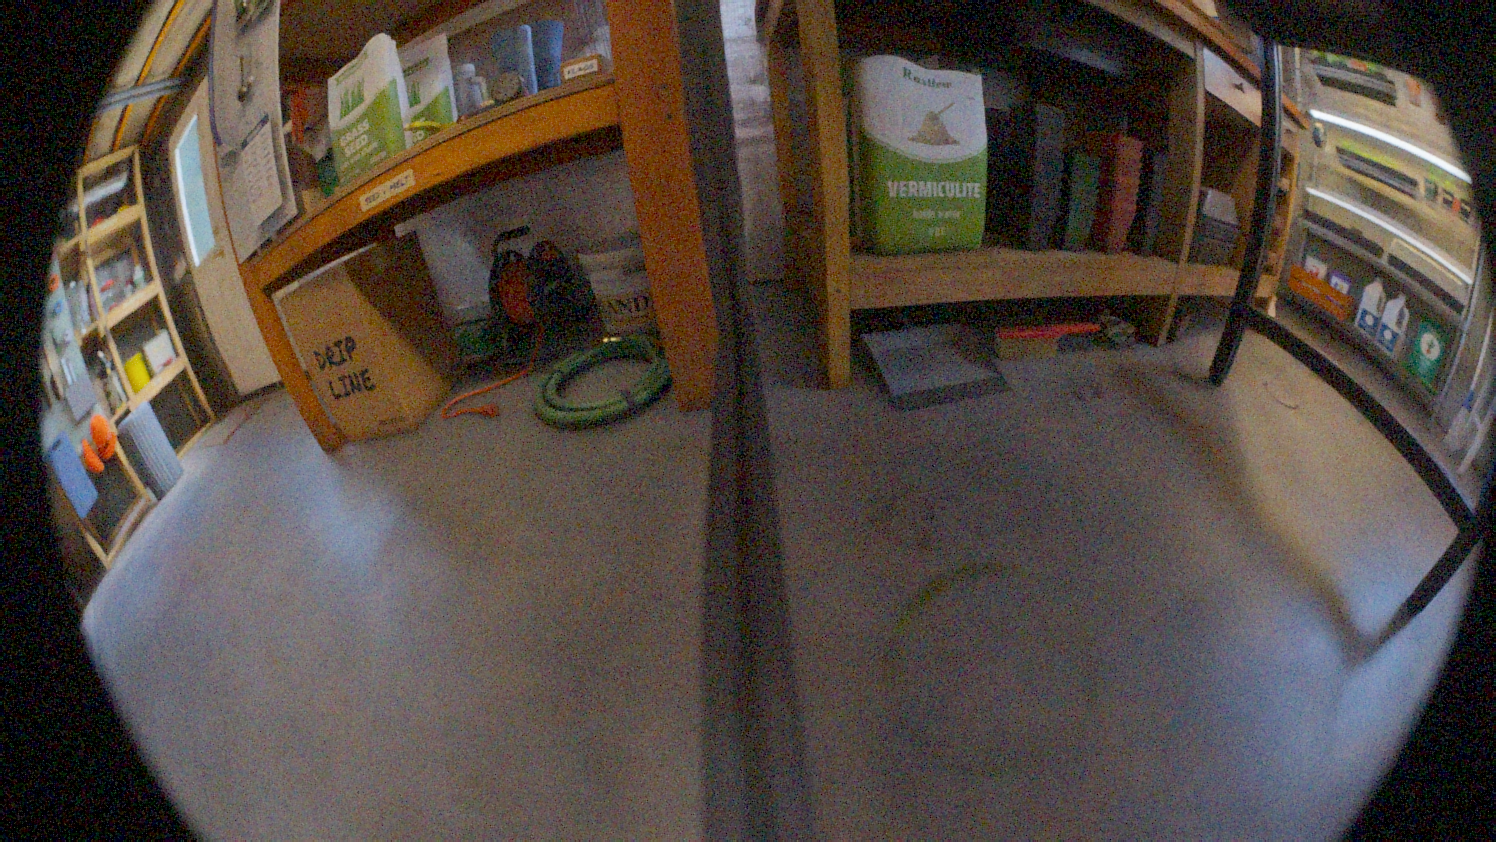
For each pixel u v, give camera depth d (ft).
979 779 0.701
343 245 2.494
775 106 2.986
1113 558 1.199
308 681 0.724
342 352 2.001
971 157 1.859
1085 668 0.886
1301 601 0.574
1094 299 3.449
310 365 1.967
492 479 1.972
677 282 1.963
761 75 3.126
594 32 2.249
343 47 1.531
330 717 0.643
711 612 0.607
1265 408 1.625
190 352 2.914
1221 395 1.868
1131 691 0.749
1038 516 1.469
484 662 1.078
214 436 2.818
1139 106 2.539
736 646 0.570
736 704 0.474
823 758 0.849
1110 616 1.007
